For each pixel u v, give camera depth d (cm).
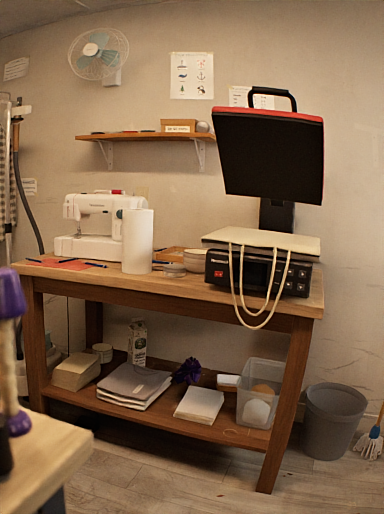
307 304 117.7
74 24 180.7
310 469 156.6
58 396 178.4
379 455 156.6
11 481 32.9
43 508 38.9
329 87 138.5
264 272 119.2
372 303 161.6
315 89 142.4
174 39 162.8
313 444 162.5
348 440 156.4
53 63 195.0
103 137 176.8
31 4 157.0
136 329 197.1
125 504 143.6
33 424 41.7
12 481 32.9
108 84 181.8
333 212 159.2
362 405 161.7
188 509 140.4
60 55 191.5
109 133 181.7
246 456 170.1
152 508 141.5
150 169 192.3
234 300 123.7
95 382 191.3
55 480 35.4
